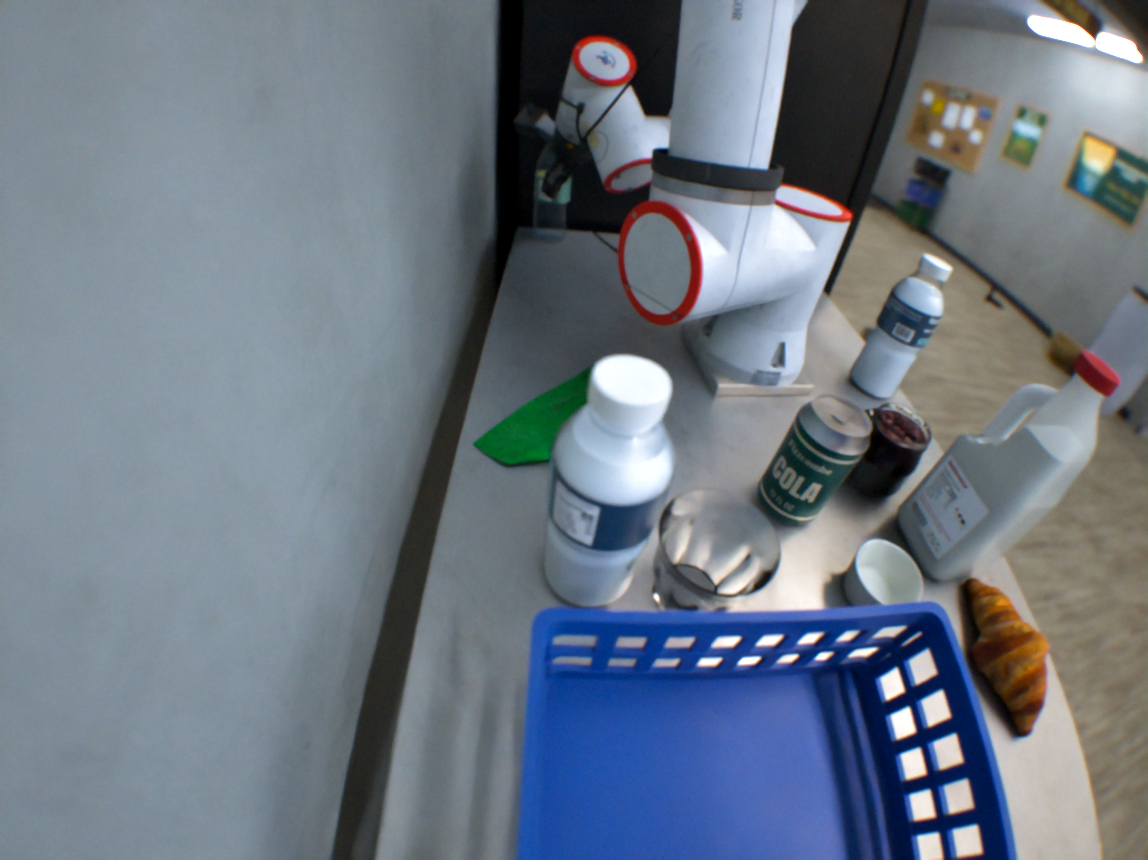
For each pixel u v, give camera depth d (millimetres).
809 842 219
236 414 190
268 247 199
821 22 601
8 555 77
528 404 508
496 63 739
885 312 511
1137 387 1981
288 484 240
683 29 292
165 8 95
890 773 241
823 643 269
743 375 532
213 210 154
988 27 2837
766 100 299
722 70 287
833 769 253
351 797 310
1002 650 271
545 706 286
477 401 510
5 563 76
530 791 176
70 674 93
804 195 455
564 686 298
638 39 666
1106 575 1304
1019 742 246
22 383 82
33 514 87
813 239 417
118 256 112
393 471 430
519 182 868
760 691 297
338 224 269
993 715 268
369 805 349
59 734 82
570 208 904
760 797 244
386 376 393
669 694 296
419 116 387
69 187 86
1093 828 165
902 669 261
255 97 161
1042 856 168
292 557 246
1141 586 1234
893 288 501
